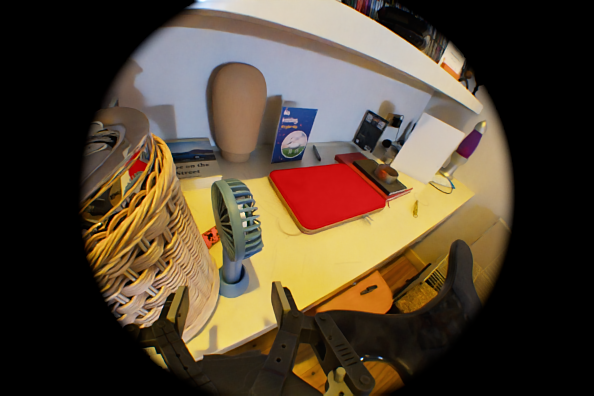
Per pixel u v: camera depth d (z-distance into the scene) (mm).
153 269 155
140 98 464
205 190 516
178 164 503
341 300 636
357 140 1042
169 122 552
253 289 361
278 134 625
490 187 978
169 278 173
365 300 655
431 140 814
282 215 522
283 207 546
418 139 837
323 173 680
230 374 80
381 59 381
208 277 271
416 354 311
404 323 350
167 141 567
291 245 458
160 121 536
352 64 731
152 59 417
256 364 88
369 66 776
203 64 494
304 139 704
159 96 489
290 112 592
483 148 977
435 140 806
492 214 985
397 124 1127
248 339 322
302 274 410
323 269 432
